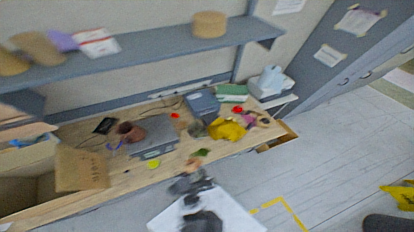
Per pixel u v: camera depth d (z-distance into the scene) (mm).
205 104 963
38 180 814
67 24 558
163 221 817
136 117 1081
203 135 867
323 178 1606
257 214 1412
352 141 1873
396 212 1416
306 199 1486
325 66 1144
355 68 1110
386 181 1585
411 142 1860
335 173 1637
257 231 789
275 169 1667
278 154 1773
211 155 903
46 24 537
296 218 1391
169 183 1583
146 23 653
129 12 593
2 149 934
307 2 857
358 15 851
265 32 632
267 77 1047
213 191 906
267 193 1520
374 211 1422
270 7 801
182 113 1102
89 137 983
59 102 872
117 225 1366
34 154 645
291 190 1536
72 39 597
